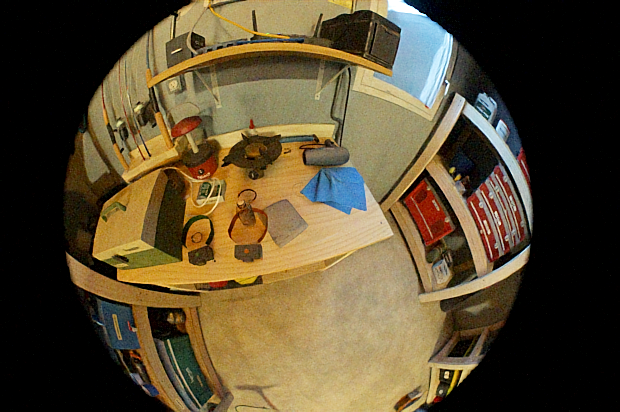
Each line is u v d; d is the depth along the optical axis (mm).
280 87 399
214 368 562
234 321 847
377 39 104
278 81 376
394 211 1350
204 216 354
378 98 480
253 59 276
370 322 894
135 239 154
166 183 277
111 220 155
